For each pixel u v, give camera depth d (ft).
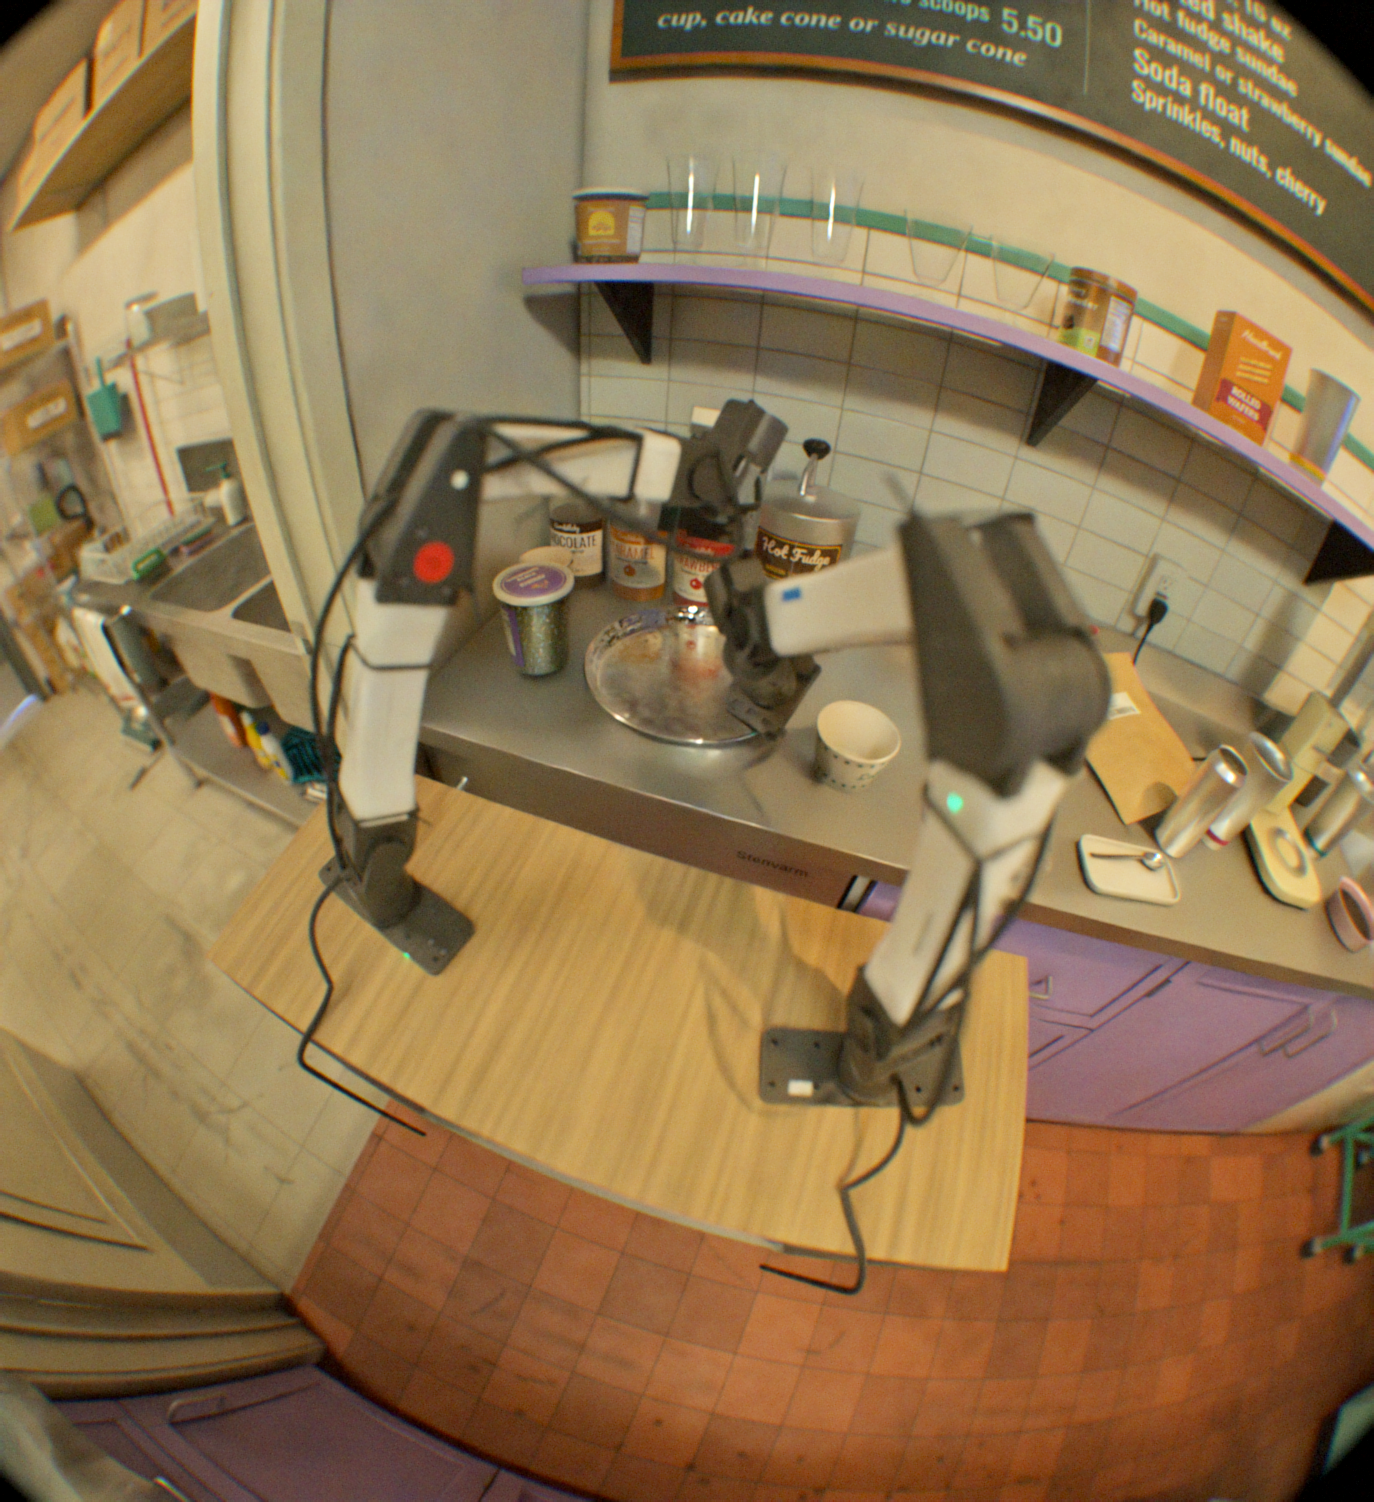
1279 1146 2.773
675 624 2.910
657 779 2.184
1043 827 0.887
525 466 1.196
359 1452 1.262
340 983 1.616
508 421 1.017
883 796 2.172
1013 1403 1.926
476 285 1.897
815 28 1.157
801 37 1.217
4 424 3.197
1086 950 1.976
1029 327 2.002
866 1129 1.394
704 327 2.619
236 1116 3.319
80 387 3.803
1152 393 1.421
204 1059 3.582
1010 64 0.971
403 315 1.624
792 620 1.336
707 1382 2.387
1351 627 1.893
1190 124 0.716
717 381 2.822
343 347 1.449
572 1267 2.973
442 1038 1.537
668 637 2.840
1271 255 0.985
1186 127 0.743
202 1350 1.275
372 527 1.096
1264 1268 1.919
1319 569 1.784
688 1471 1.862
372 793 1.431
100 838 4.973
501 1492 1.385
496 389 2.353
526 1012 1.624
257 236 0.956
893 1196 1.246
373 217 1.250
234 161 0.759
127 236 2.466
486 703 2.446
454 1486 1.294
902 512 2.988
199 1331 1.392
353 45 0.681
